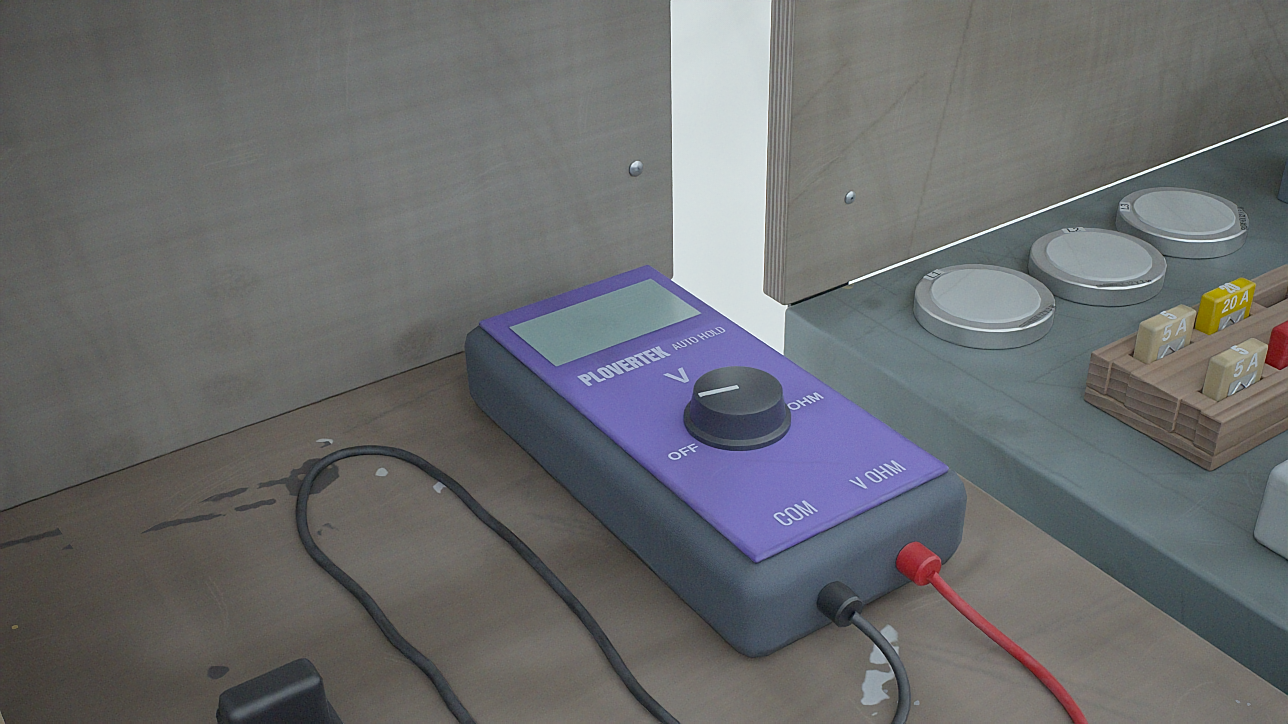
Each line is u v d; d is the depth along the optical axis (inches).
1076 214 31.00
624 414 18.46
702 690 16.26
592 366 19.49
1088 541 22.60
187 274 19.41
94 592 17.96
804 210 26.89
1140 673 16.34
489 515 18.92
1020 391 25.02
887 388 25.78
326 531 18.92
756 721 15.84
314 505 19.42
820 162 26.57
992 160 29.45
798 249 27.28
